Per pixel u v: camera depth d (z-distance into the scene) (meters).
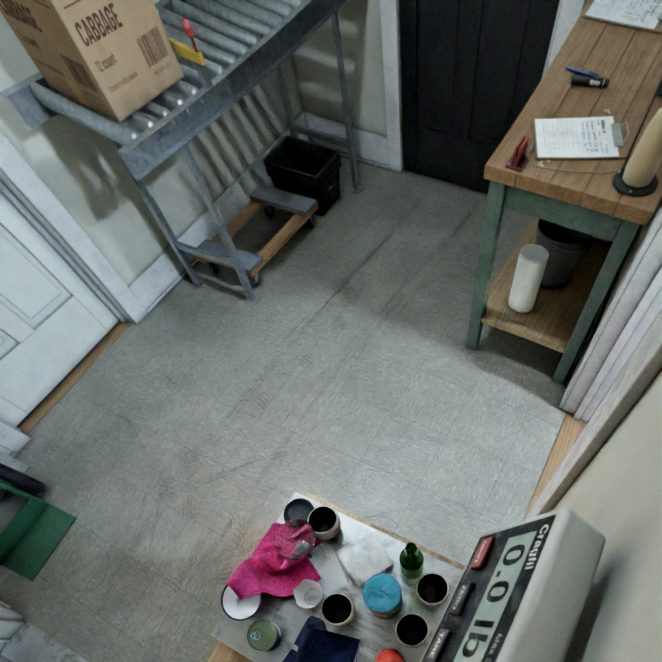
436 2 1.902
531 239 1.984
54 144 1.585
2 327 1.696
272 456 1.805
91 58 1.260
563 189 1.144
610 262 1.284
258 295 2.157
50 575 1.634
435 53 2.023
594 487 0.505
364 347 2.005
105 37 1.275
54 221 1.635
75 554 1.665
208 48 1.553
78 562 1.653
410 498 1.733
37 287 1.746
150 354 2.032
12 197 1.575
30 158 1.544
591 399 1.708
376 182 2.508
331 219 2.381
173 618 1.575
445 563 1.118
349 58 2.194
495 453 1.800
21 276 1.691
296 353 2.001
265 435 1.842
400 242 2.292
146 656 1.525
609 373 1.531
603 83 1.284
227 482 1.767
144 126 1.375
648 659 0.196
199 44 1.559
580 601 0.285
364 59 2.166
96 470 1.802
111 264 1.879
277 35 1.651
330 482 1.760
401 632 1.046
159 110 1.398
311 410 1.882
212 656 1.115
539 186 1.165
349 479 1.764
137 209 1.886
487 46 1.925
